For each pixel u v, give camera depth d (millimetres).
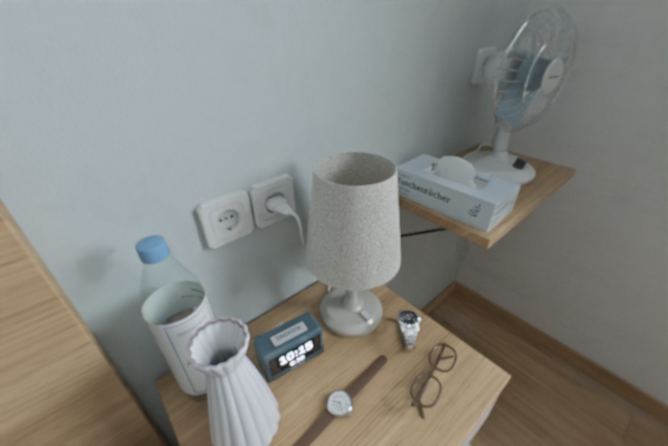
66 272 389
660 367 940
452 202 627
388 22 557
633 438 938
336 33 498
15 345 346
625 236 887
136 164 390
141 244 367
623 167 835
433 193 652
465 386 515
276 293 661
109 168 373
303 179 579
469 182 637
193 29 371
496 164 769
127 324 470
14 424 380
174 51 367
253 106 458
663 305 879
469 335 1244
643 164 803
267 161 513
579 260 1001
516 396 1045
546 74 626
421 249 1046
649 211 828
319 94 525
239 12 395
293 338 514
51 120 323
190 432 465
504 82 692
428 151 821
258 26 417
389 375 532
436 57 684
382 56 581
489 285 1294
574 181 931
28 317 343
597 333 1041
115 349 475
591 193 910
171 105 388
